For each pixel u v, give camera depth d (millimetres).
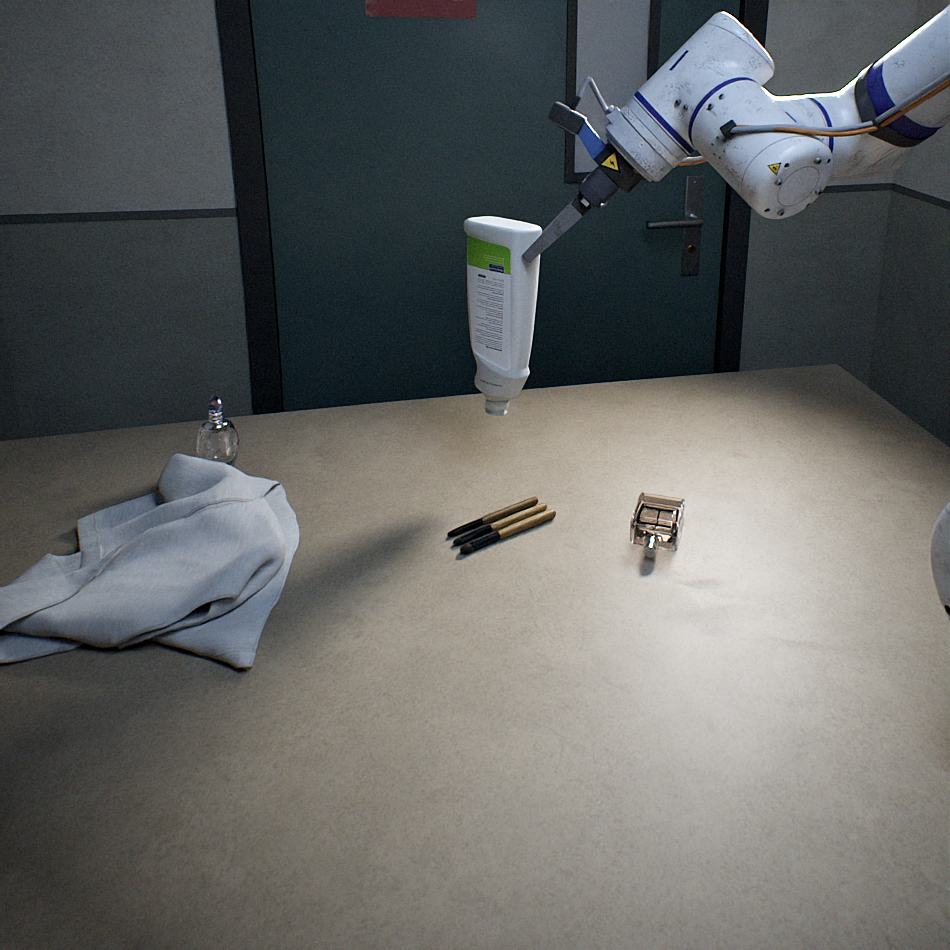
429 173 1811
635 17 1849
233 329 1787
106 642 935
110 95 1625
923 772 817
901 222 2049
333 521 1150
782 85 1939
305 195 1763
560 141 1861
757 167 967
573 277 1952
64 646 943
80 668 921
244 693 885
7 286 1670
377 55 1726
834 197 2046
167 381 1784
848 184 2046
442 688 888
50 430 1756
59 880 722
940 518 771
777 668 923
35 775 808
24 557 1089
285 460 1293
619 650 939
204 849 740
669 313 2035
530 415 1433
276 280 1794
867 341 2176
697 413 1452
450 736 836
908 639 972
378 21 1710
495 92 1800
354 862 727
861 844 751
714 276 2038
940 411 1962
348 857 731
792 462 1312
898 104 965
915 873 732
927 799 793
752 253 2033
